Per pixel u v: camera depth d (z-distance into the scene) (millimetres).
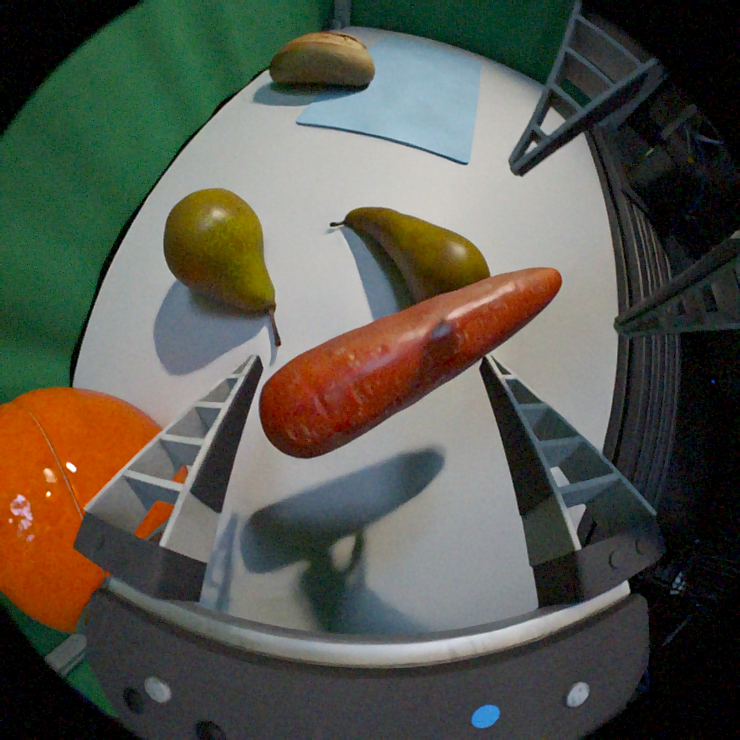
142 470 59
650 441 168
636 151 361
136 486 57
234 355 195
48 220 103
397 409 93
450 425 199
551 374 208
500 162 231
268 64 233
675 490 1016
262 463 188
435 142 223
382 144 223
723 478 975
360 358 84
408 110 228
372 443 194
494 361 93
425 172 221
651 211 199
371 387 83
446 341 87
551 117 260
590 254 227
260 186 210
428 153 225
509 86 264
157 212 203
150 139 163
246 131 218
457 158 222
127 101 103
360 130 220
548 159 241
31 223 86
